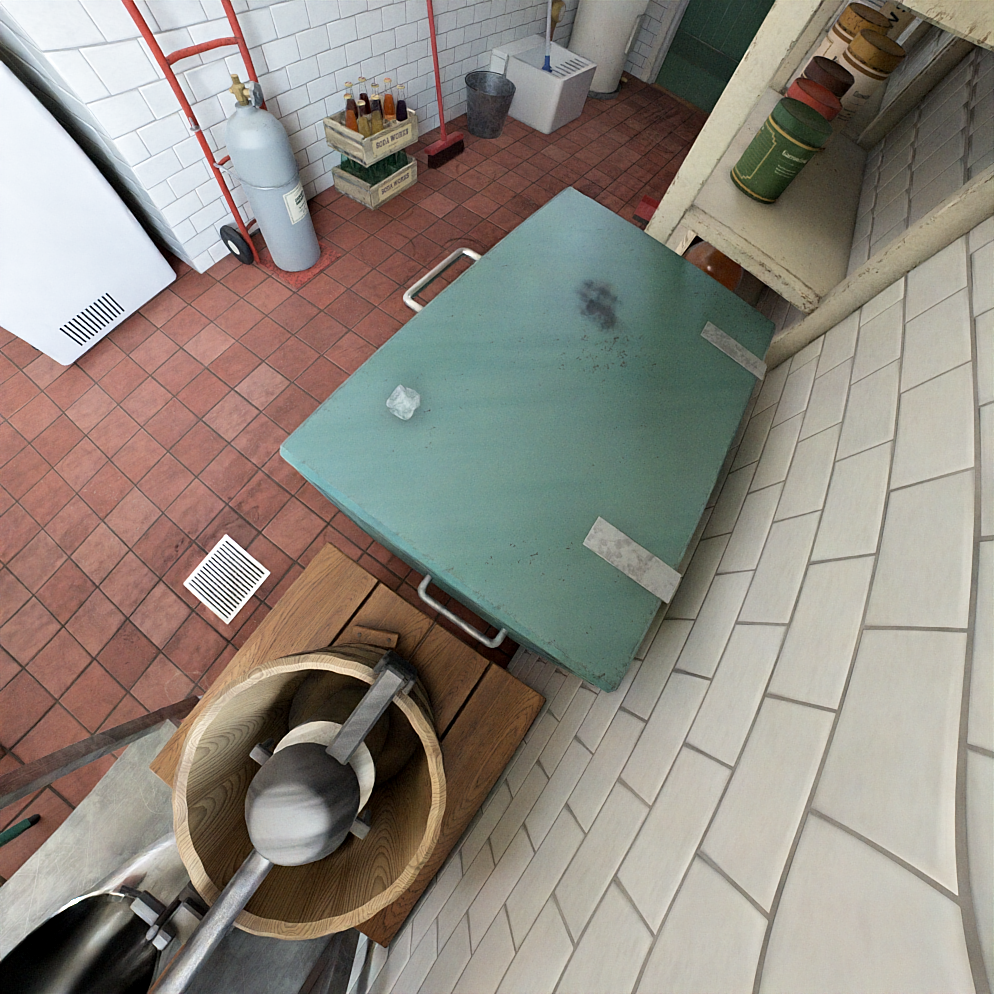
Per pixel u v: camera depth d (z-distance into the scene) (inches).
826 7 31.20
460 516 15.91
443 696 26.84
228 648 40.05
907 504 11.53
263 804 11.95
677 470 18.45
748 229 24.54
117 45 31.31
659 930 9.59
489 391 18.01
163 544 42.06
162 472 44.56
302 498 46.85
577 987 10.26
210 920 10.81
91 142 37.99
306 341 53.78
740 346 22.05
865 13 28.78
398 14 50.60
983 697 6.95
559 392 18.67
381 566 46.03
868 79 27.14
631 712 18.83
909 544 10.67
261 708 19.49
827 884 7.23
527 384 18.50
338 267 58.96
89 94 31.57
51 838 26.11
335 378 52.72
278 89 45.08
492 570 15.44
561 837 16.32
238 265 56.13
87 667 36.26
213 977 25.25
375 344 55.51
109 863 26.22
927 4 12.48
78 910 22.24
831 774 8.68
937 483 10.83
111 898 19.94
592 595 15.80
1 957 24.26
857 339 20.16
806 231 26.41
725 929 8.23
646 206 78.31
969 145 20.13
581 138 83.97
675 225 24.93
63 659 35.89
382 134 53.80
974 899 5.81
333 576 28.14
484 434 17.27
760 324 23.25
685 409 19.74
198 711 23.52
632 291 21.90
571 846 15.33
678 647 18.93
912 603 9.54
